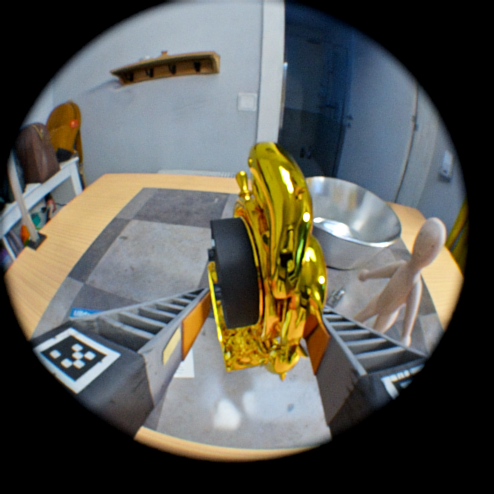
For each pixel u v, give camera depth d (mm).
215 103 815
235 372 221
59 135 735
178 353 57
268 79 714
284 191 63
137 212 502
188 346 64
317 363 55
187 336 62
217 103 814
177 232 445
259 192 73
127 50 644
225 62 695
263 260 83
